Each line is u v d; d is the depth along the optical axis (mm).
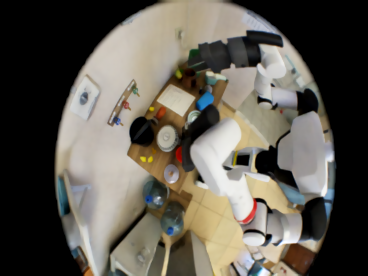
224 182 157
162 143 406
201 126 168
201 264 755
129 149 421
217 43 107
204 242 1336
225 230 1384
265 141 1531
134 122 333
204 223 1340
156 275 640
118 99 210
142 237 712
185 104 463
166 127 410
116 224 470
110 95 160
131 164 525
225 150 160
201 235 1331
